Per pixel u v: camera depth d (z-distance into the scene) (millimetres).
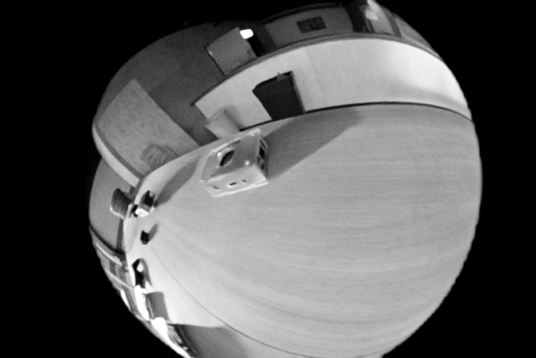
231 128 2335
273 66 1552
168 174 397
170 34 984
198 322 96
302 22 4256
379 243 89
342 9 2706
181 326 91
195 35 1649
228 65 2686
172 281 148
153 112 1407
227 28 2510
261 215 151
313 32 4757
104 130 555
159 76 1337
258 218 151
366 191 116
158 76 1317
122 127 920
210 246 157
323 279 93
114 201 598
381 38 724
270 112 1795
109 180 1759
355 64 1259
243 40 2208
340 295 80
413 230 78
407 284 57
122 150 984
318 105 1992
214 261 142
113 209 583
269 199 158
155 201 330
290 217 136
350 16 2875
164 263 178
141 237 239
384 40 754
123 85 643
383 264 78
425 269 54
